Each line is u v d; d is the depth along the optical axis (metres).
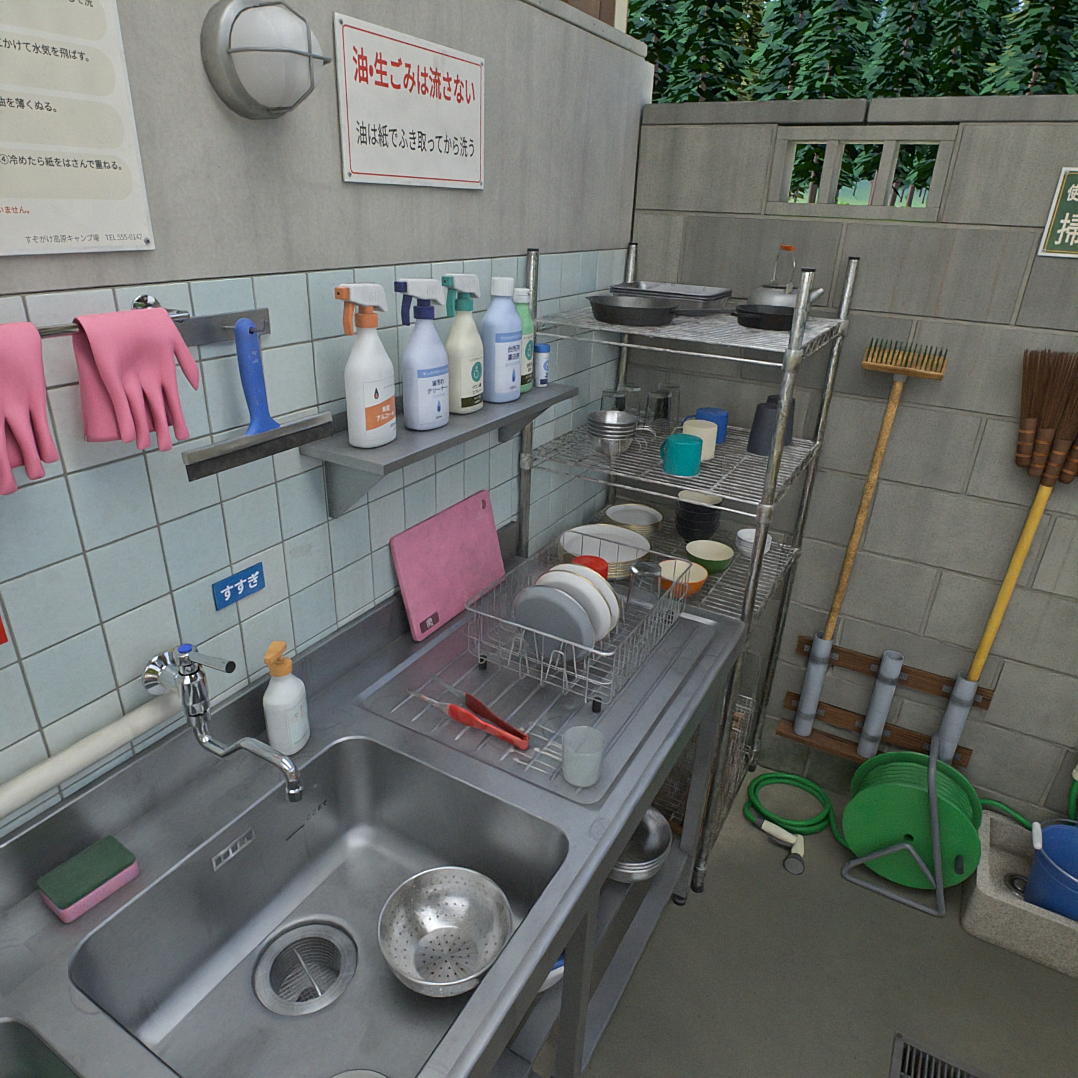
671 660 1.443
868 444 1.894
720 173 1.848
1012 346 1.665
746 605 1.587
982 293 1.659
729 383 2.021
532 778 1.136
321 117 1.035
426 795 1.169
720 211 1.879
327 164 1.064
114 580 0.928
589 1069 1.537
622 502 2.321
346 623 1.350
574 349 1.883
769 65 39.728
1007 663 1.907
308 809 1.162
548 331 1.744
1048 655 1.850
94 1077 0.722
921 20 34.046
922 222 1.674
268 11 0.842
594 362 2.005
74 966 0.836
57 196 0.759
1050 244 1.561
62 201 0.764
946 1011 1.673
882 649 2.062
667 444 1.632
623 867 1.663
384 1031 0.969
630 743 1.218
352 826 1.255
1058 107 1.484
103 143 0.785
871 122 1.656
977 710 1.988
